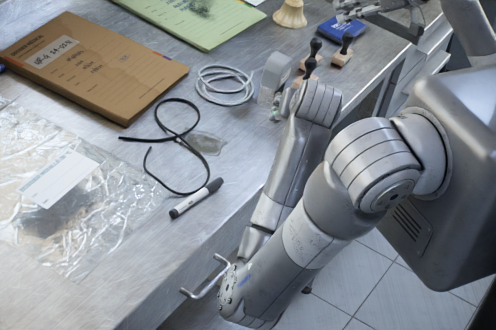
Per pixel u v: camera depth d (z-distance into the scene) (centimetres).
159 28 206.7
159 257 153.1
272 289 131.1
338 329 268.9
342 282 284.0
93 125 176.1
